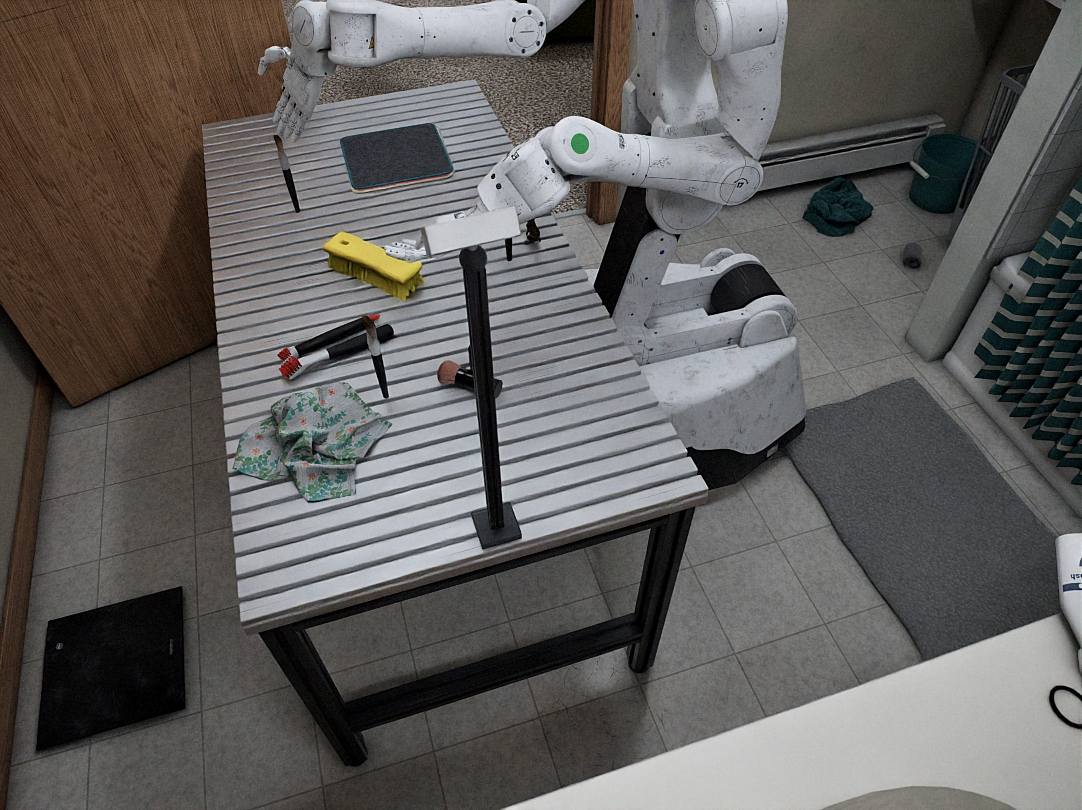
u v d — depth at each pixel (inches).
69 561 74.46
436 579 43.68
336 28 48.97
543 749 62.91
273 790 60.95
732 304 72.87
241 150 71.25
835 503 77.58
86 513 78.05
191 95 74.34
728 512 77.66
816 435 83.40
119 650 67.54
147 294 84.12
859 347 92.73
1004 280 79.16
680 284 74.40
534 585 72.56
